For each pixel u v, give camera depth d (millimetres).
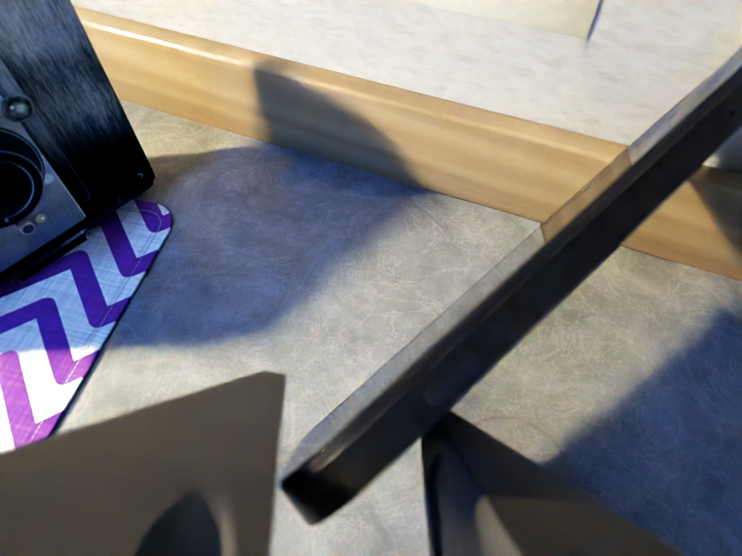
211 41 373
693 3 249
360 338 321
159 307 333
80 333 319
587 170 320
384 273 347
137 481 51
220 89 387
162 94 417
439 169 366
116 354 315
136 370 309
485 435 89
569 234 74
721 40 257
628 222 75
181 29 385
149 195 386
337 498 63
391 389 65
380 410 64
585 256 73
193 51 368
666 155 79
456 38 309
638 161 79
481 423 291
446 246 360
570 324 326
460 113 330
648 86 288
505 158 337
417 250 358
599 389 302
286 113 381
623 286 342
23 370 306
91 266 347
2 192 285
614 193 76
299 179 395
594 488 272
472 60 316
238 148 413
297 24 343
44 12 260
